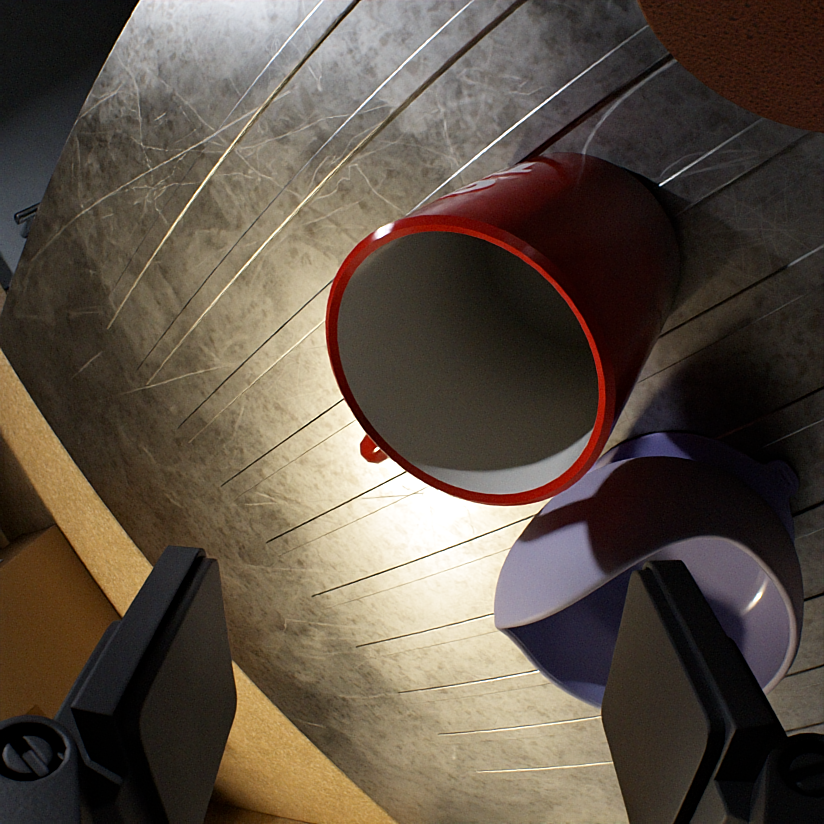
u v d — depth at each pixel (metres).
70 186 0.376
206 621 0.092
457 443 0.213
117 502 0.536
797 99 0.126
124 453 0.488
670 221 0.224
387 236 0.168
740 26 0.115
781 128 0.186
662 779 0.074
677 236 0.225
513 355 0.251
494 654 0.384
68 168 0.370
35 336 0.485
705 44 0.123
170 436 0.442
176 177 0.328
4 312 0.499
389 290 0.209
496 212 0.161
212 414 0.403
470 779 0.479
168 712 0.073
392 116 0.256
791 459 0.240
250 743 0.676
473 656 0.395
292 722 0.581
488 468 0.204
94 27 0.754
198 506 0.466
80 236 0.393
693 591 0.088
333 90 0.262
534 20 0.210
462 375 0.234
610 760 0.385
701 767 0.065
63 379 0.489
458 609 0.379
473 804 0.501
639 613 0.093
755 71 0.124
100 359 0.445
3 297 0.553
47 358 0.489
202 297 0.358
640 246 0.189
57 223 0.401
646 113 0.209
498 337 0.254
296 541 0.422
